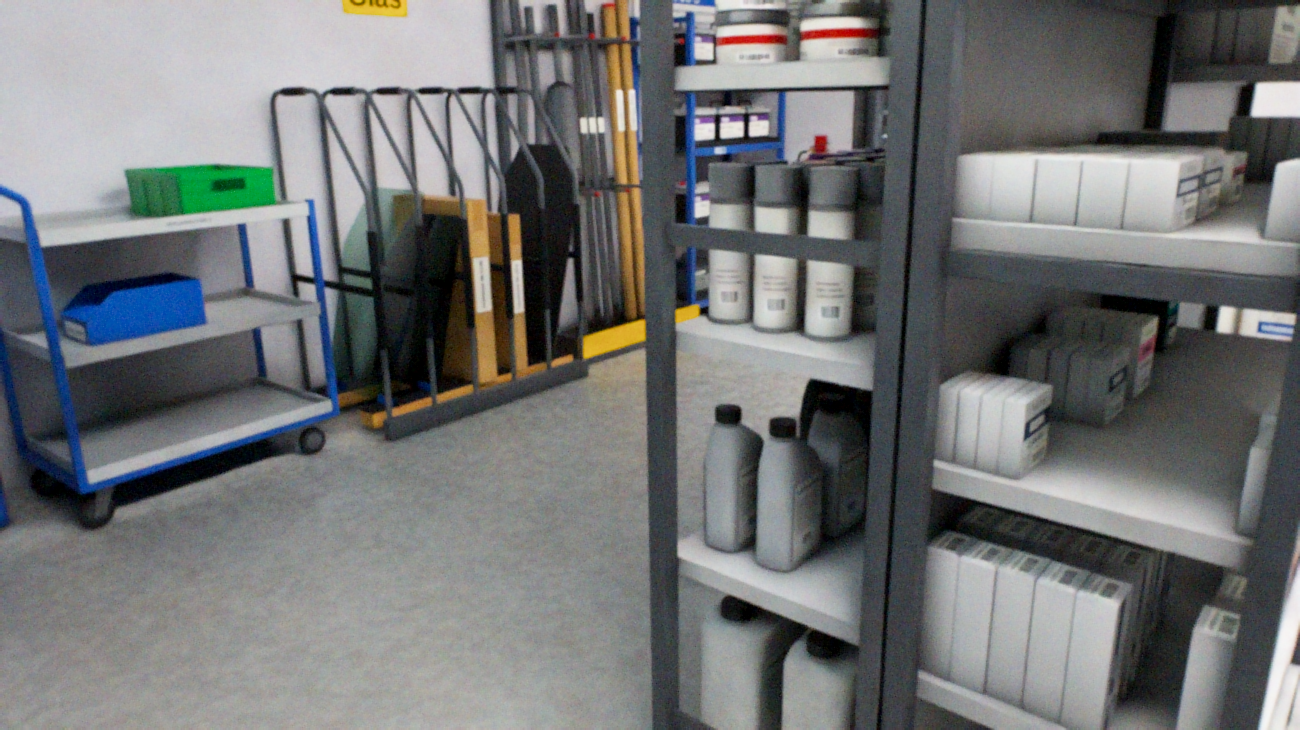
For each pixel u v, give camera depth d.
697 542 1.486
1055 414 1.266
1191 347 1.604
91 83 2.969
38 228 2.724
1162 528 0.957
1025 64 1.202
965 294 1.178
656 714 1.505
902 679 1.170
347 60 3.634
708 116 4.884
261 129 3.418
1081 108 1.412
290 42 3.446
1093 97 1.449
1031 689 1.112
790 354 1.217
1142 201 0.915
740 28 1.231
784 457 1.336
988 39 1.096
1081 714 1.077
